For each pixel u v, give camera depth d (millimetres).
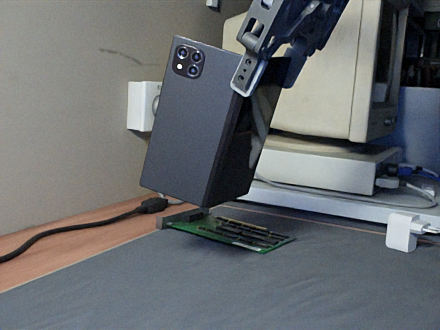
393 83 1171
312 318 526
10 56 704
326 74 957
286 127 1013
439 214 853
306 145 1037
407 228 750
